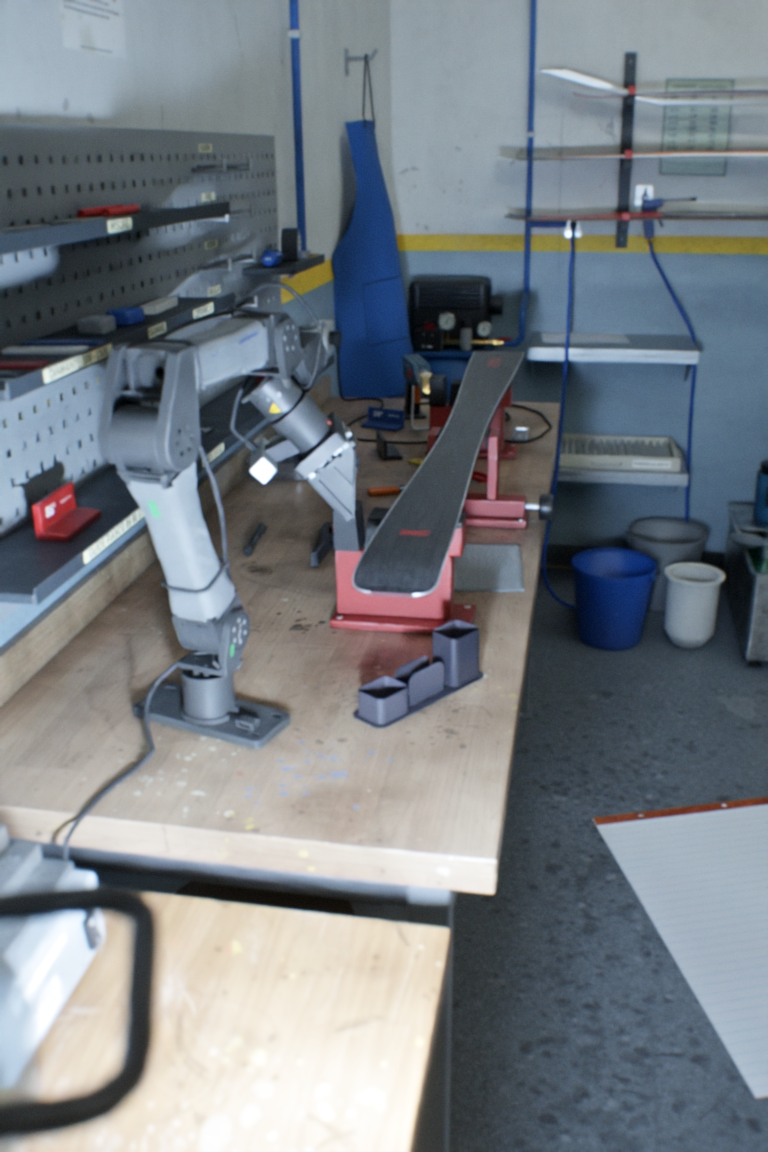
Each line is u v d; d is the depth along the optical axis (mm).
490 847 1024
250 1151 706
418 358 2622
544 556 3733
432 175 3728
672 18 3402
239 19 2067
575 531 4096
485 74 3575
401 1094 750
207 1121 730
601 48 3476
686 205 3601
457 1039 1943
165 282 1747
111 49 1525
